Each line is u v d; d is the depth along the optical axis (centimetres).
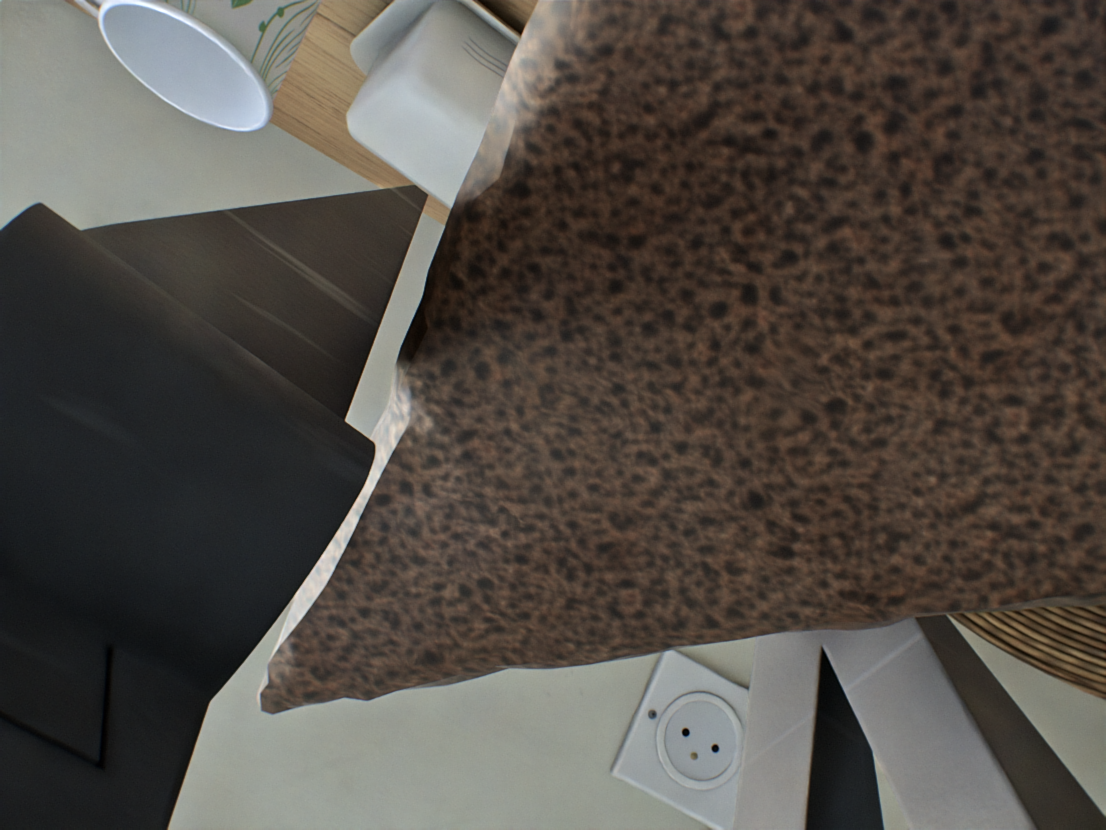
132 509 6.1
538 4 10.3
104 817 5.7
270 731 81.1
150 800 5.9
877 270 10.3
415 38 66.9
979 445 10.6
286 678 13.6
